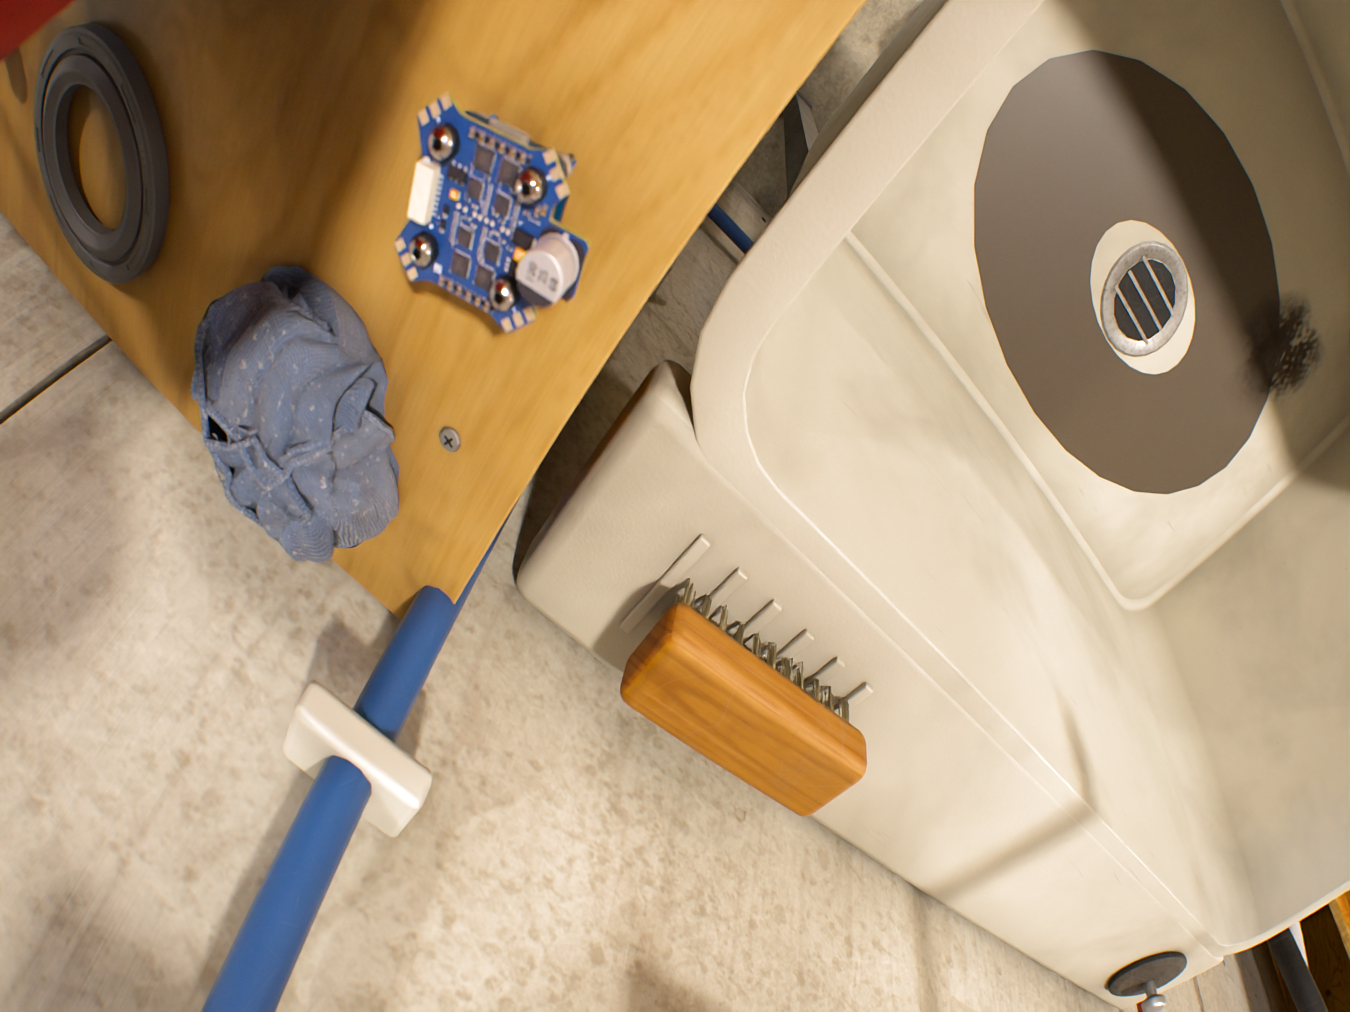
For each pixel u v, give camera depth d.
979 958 0.347
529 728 0.235
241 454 0.135
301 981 0.135
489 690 0.231
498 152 0.109
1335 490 0.440
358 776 0.151
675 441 0.208
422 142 0.109
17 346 0.145
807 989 0.252
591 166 0.130
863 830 0.303
